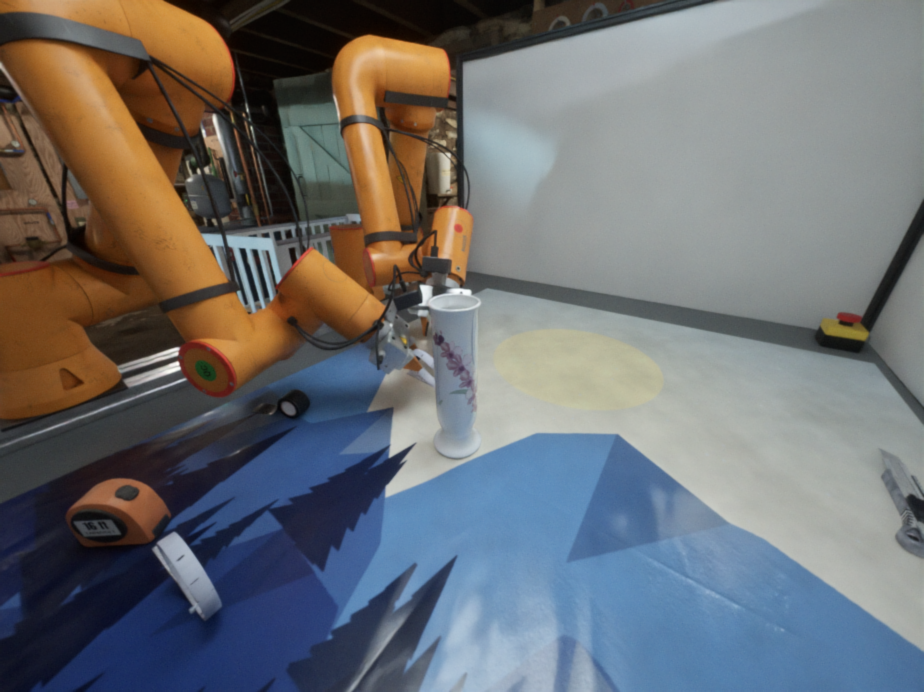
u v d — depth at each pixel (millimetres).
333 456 491
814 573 339
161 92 430
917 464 469
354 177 654
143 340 2799
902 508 395
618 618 306
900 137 719
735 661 277
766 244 905
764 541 371
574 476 455
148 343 2745
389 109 736
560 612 311
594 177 1095
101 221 523
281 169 3442
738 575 339
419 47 677
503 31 1867
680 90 901
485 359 759
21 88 314
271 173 3373
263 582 335
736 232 933
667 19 868
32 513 406
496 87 1179
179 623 304
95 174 339
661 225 1032
